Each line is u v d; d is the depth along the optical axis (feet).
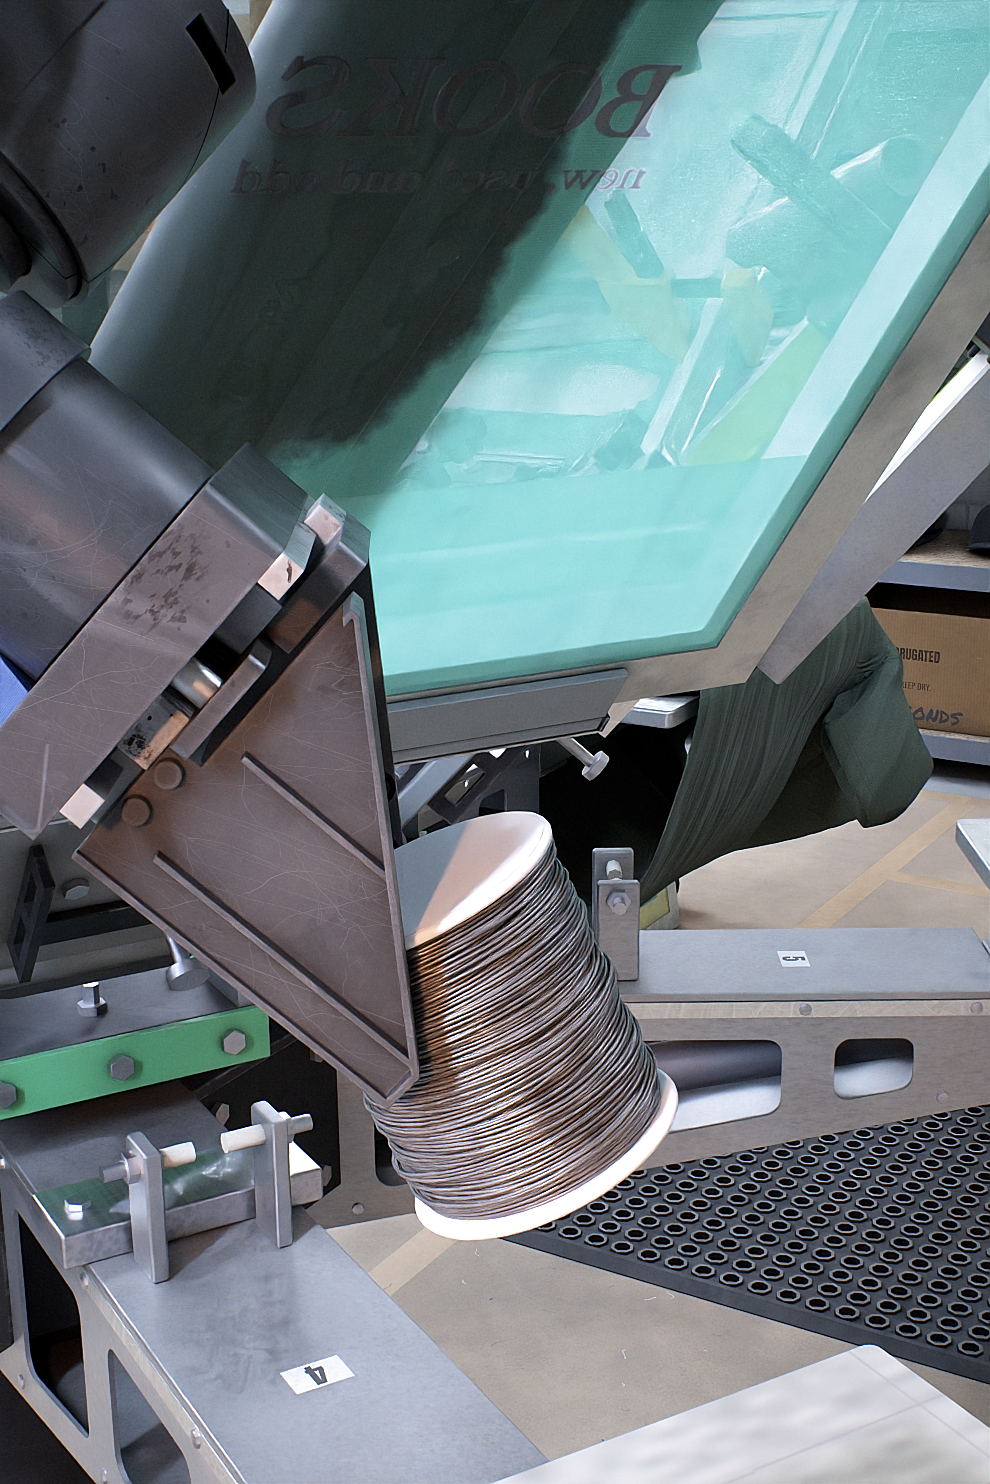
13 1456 4.777
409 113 2.064
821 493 3.018
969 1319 8.222
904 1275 8.557
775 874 13.668
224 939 1.255
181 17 1.270
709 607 3.176
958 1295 8.379
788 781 8.224
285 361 2.300
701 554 3.031
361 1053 1.277
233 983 1.256
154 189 1.305
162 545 1.144
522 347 2.452
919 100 2.369
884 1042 4.691
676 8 2.092
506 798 6.510
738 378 2.690
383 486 2.571
